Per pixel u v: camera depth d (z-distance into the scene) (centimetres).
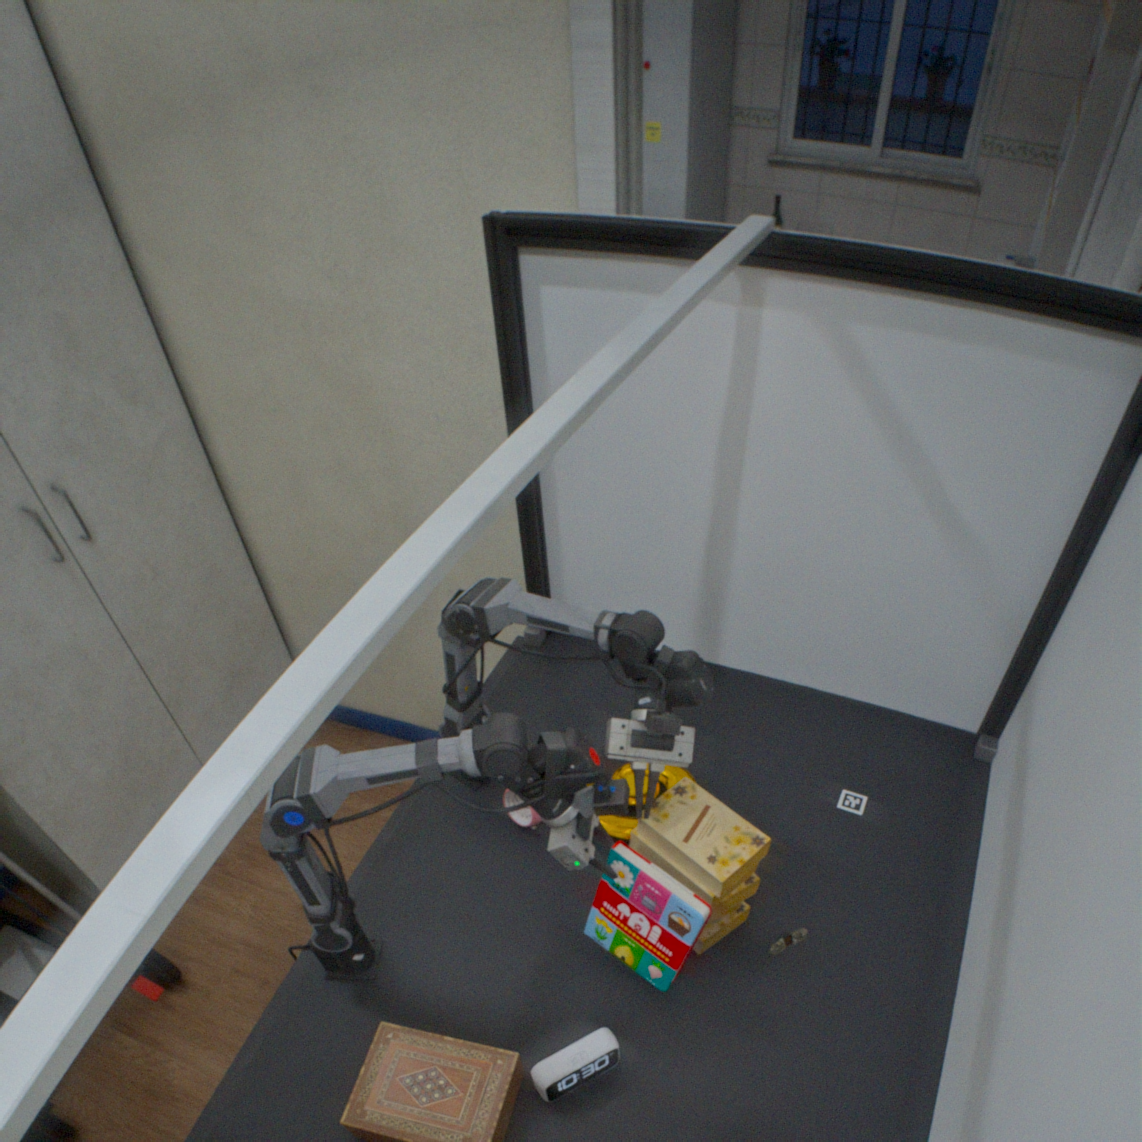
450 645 117.4
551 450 56.9
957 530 118.0
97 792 189.7
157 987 202.9
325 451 170.6
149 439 164.5
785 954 125.9
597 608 160.3
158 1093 197.2
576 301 108.5
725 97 297.1
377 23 95.1
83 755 181.7
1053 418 98.2
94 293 137.6
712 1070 116.4
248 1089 116.7
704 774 145.6
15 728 161.5
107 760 189.2
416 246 123.8
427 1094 107.7
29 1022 32.1
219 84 108.1
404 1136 105.4
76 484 152.6
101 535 163.5
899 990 122.1
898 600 133.1
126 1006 210.5
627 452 128.0
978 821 138.8
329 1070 118.0
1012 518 112.7
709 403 115.7
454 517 50.6
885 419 107.9
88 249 132.3
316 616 222.8
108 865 201.3
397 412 155.5
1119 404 93.1
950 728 150.9
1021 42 248.6
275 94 107.5
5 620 149.9
